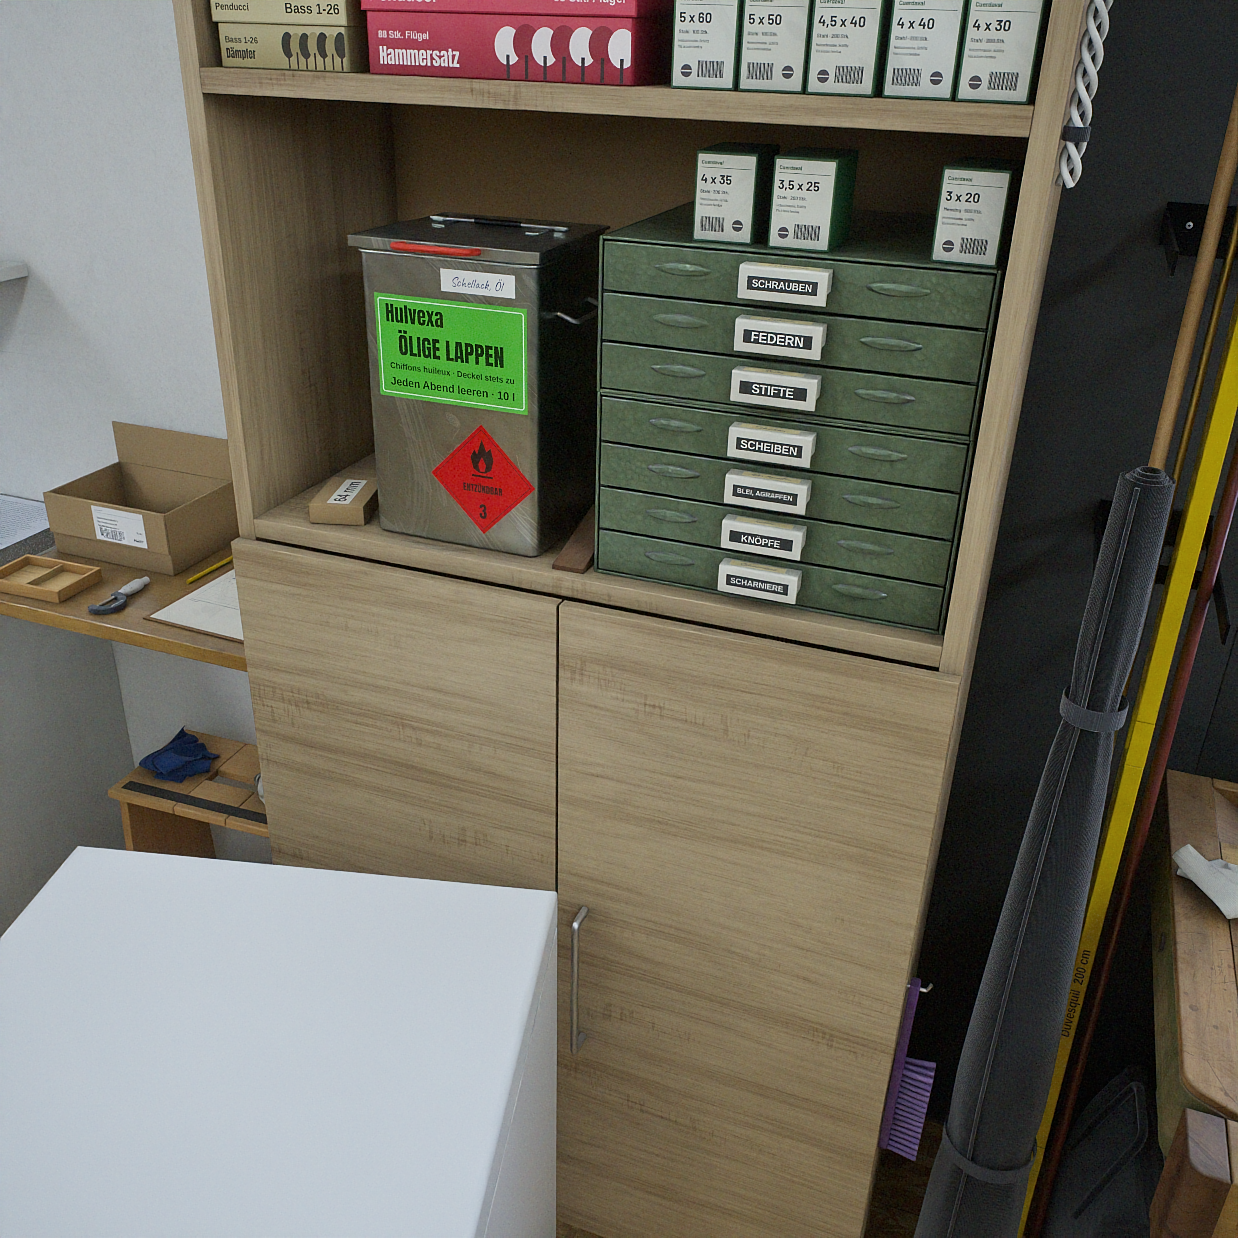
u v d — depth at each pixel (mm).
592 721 1419
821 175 1125
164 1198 1025
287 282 1481
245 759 2281
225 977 1262
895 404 1177
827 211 1137
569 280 1348
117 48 1849
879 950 1406
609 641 1362
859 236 1253
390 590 1447
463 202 1646
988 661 1750
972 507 1166
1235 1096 1136
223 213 1349
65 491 2044
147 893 1379
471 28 1169
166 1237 993
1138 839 1512
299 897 1379
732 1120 1614
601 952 1572
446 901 1380
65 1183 1036
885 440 1196
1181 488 1553
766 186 1203
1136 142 1410
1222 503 1339
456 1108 1118
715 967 1510
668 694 1363
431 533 1451
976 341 1125
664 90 1108
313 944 1310
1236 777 1687
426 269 1306
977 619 1395
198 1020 1207
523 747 1474
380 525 1478
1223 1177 1055
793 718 1316
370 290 1342
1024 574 1676
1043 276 1340
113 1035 1187
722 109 1096
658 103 1115
